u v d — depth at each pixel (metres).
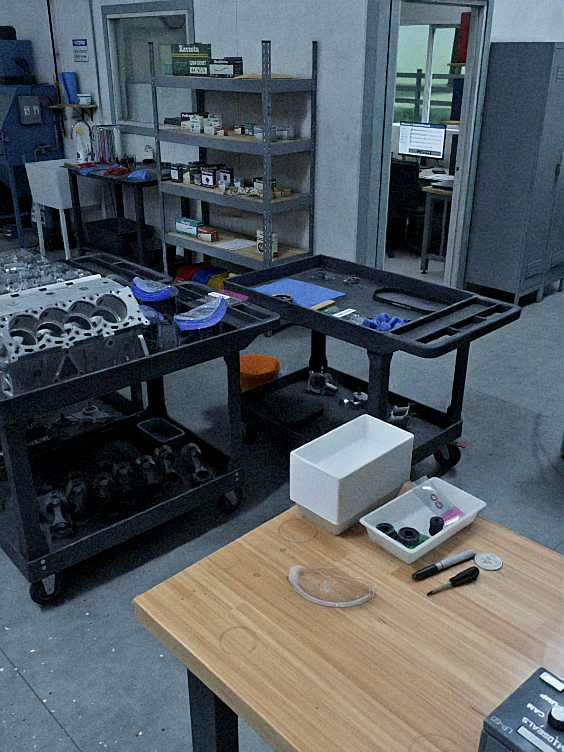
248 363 3.824
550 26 5.257
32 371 2.200
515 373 4.265
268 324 2.679
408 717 0.953
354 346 4.652
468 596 1.165
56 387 2.163
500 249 5.177
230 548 1.277
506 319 2.744
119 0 5.603
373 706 0.969
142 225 5.377
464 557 1.240
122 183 5.378
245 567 1.230
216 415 3.766
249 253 4.800
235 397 2.703
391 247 7.007
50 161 6.473
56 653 2.274
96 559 2.696
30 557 2.315
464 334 2.555
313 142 4.543
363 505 1.311
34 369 2.202
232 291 3.125
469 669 1.027
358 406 3.456
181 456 3.043
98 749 1.961
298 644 1.070
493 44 4.772
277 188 4.661
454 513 1.346
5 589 2.545
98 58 6.043
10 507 2.701
